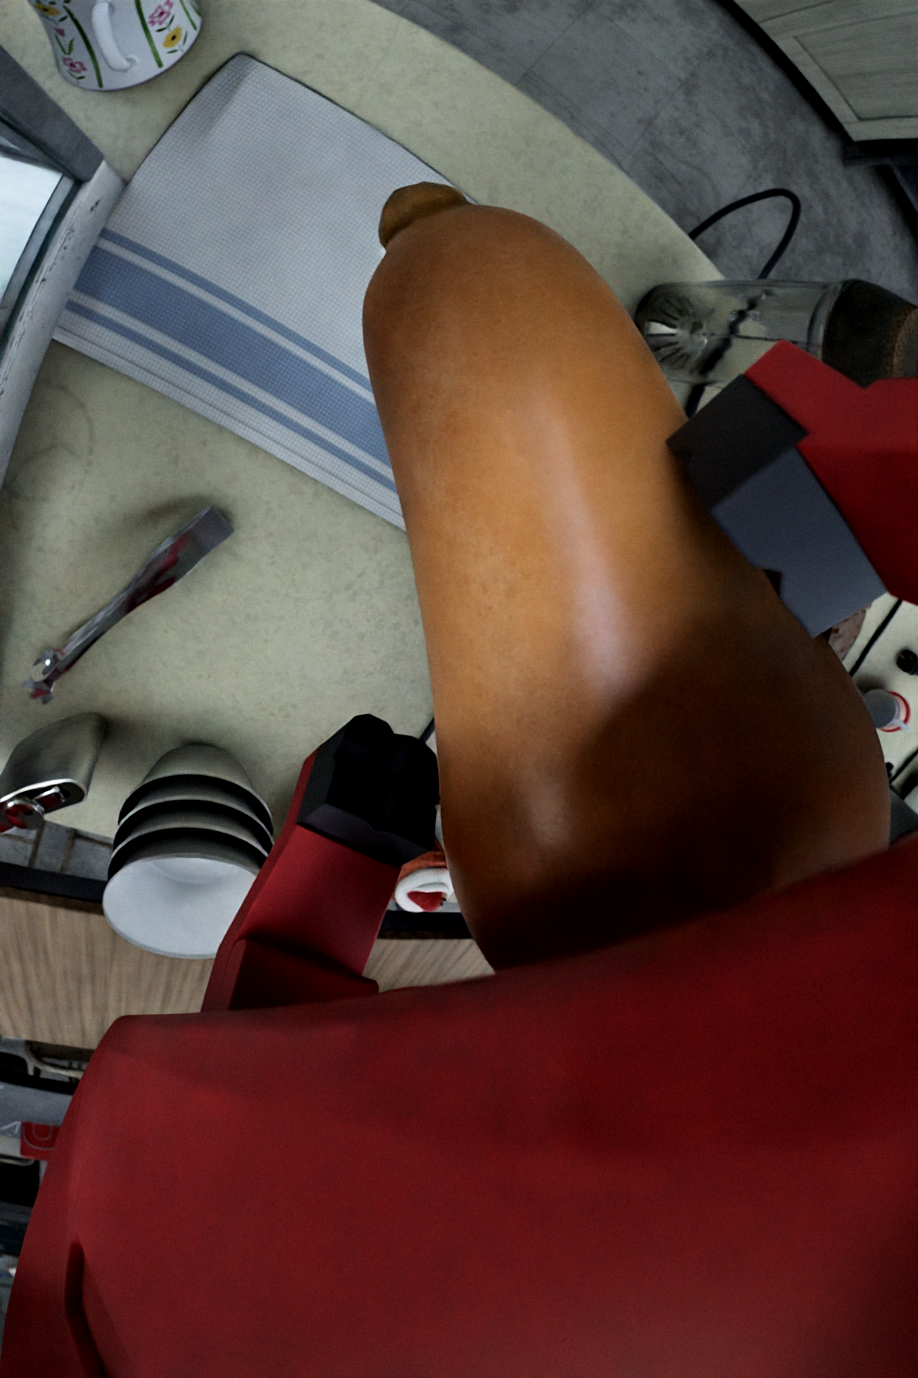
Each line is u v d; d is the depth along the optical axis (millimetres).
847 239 1108
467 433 52
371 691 434
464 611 58
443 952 677
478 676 58
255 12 160
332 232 251
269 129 207
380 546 372
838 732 52
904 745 815
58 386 256
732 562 52
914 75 457
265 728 425
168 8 121
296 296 267
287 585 368
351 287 272
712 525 52
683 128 884
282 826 487
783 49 657
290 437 311
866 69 548
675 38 721
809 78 707
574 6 659
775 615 54
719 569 51
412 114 223
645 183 963
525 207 270
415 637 418
